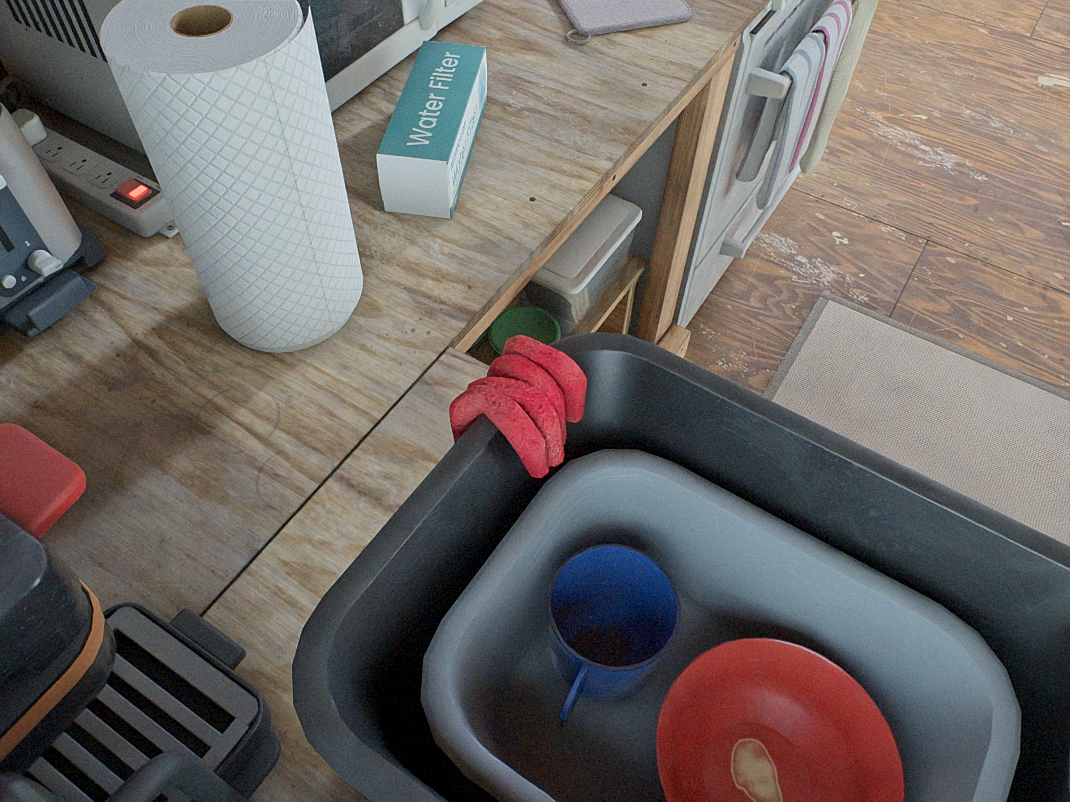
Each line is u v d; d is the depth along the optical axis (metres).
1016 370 1.942
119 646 0.593
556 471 0.621
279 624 0.624
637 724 0.580
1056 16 2.919
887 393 1.886
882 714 0.525
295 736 0.576
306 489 0.694
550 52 1.101
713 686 0.567
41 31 0.865
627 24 1.133
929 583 0.533
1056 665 0.495
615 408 0.594
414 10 1.028
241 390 0.754
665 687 0.595
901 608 0.515
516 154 0.969
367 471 0.706
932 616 0.510
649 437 0.598
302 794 0.554
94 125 0.945
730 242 1.826
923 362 1.943
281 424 0.733
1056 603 0.486
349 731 0.409
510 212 0.908
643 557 0.569
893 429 1.826
